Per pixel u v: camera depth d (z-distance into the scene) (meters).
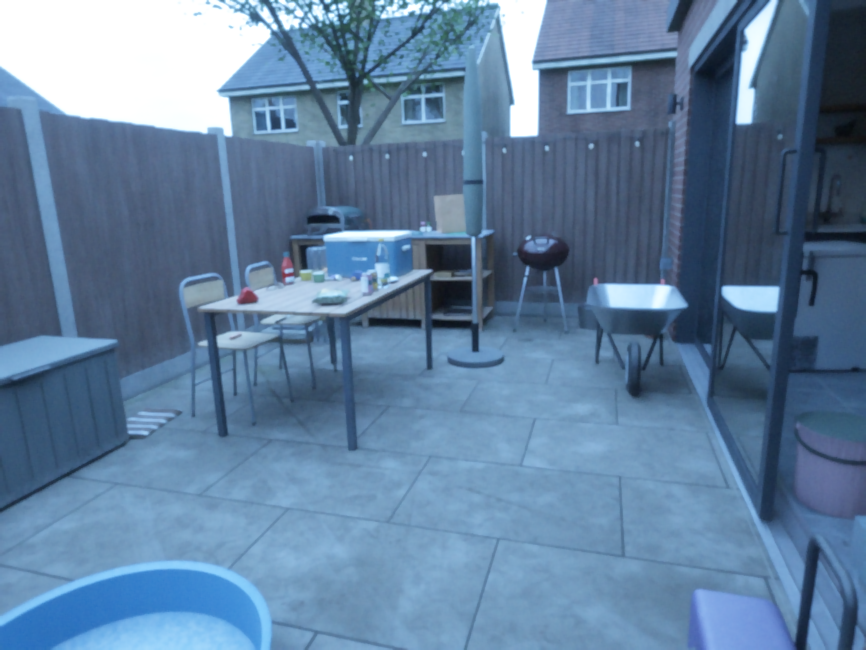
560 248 5.060
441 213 5.434
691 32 4.372
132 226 3.817
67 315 3.372
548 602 1.844
